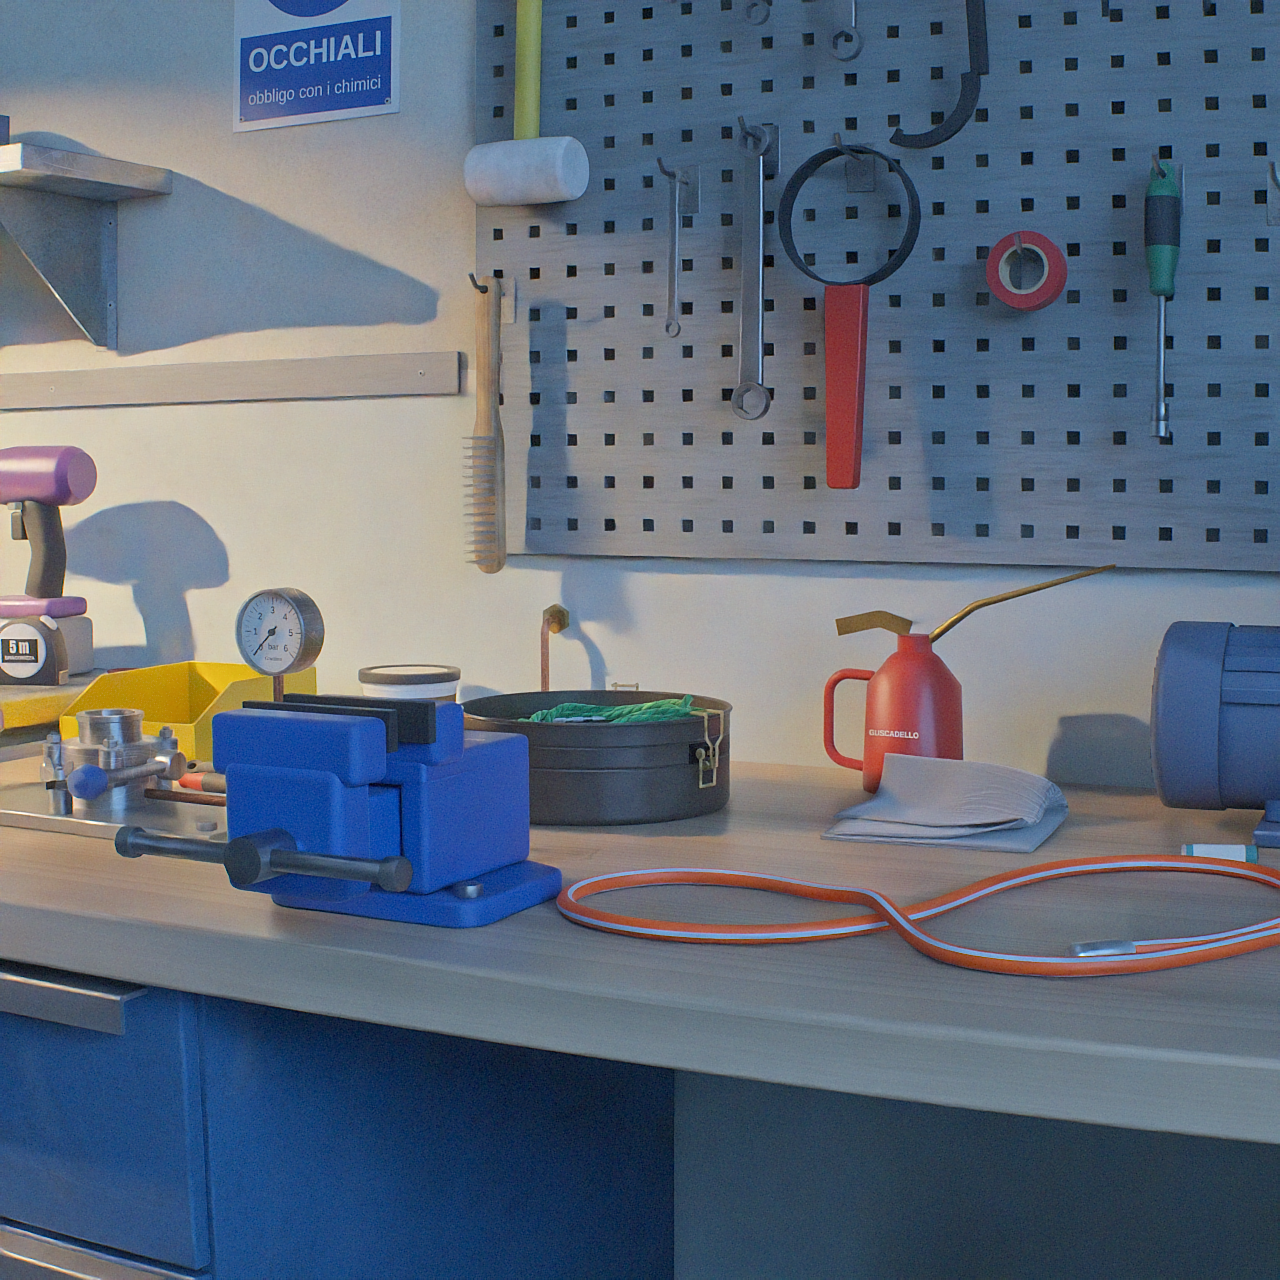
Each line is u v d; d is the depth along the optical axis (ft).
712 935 3.398
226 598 6.361
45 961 3.698
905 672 4.956
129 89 6.390
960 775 4.677
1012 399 5.089
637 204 5.523
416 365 5.940
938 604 5.288
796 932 3.403
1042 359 5.044
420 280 5.933
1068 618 5.130
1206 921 3.537
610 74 5.527
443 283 5.897
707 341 5.463
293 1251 3.991
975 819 4.461
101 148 6.462
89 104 6.474
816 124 5.264
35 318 6.650
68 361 6.594
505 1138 4.794
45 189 6.120
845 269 5.264
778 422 5.388
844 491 5.319
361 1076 4.211
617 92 5.522
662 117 5.466
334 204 6.052
